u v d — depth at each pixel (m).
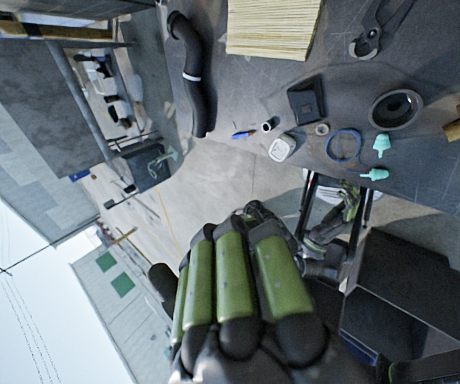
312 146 0.509
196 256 0.092
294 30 0.398
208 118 0.712
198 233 0.104
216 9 0.487
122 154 2.302
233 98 0.593
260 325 0.059
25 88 1.473
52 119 1.667
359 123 0.414
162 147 2.821
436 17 0.284
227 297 0.065
